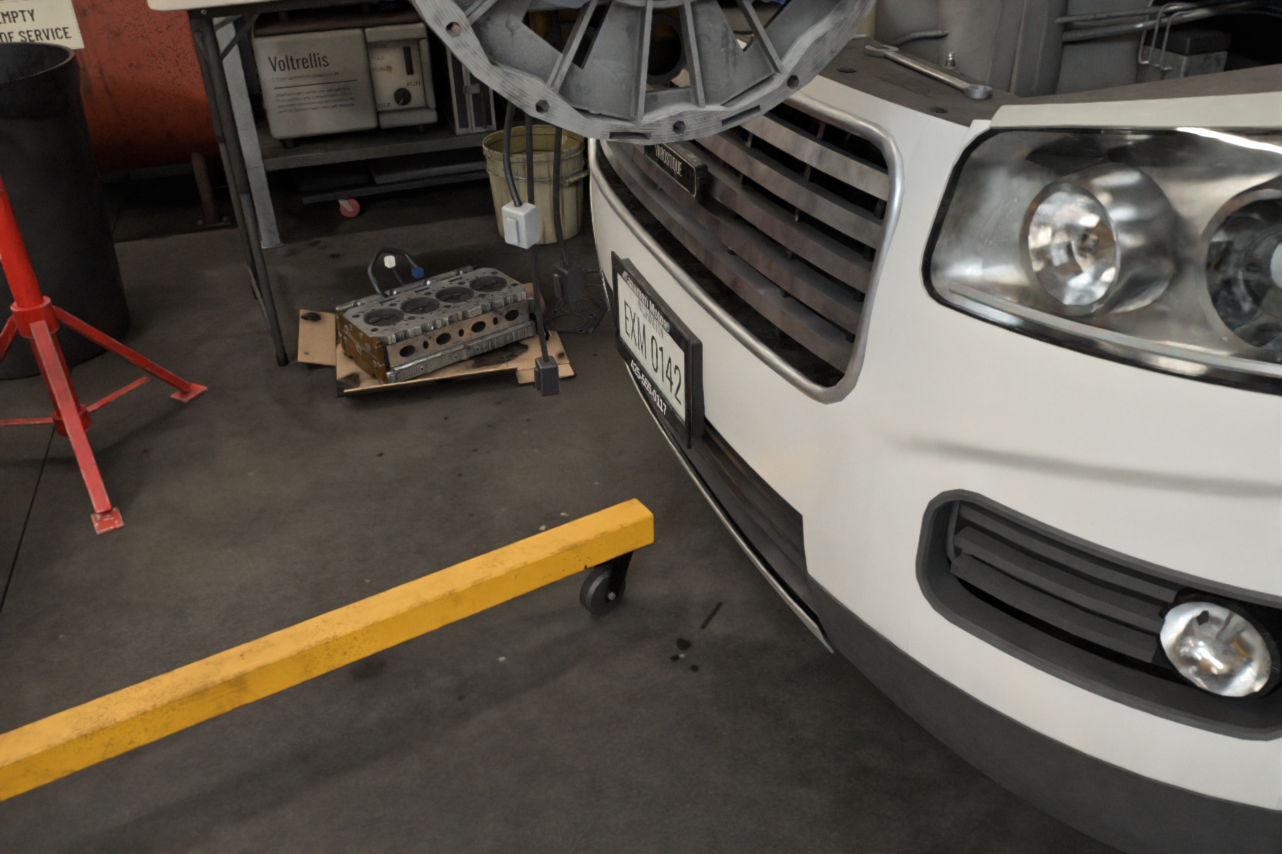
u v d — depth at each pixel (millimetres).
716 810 1480
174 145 3294
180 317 2888
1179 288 882
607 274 1780
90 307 2644
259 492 2169
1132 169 865
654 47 844
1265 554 858
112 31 3021
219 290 3034
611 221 1666
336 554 1990
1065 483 933
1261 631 888
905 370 1004
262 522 2081
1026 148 936
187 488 2188
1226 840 1020
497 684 1696
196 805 1509
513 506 2106
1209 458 825
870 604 1171
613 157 1679
